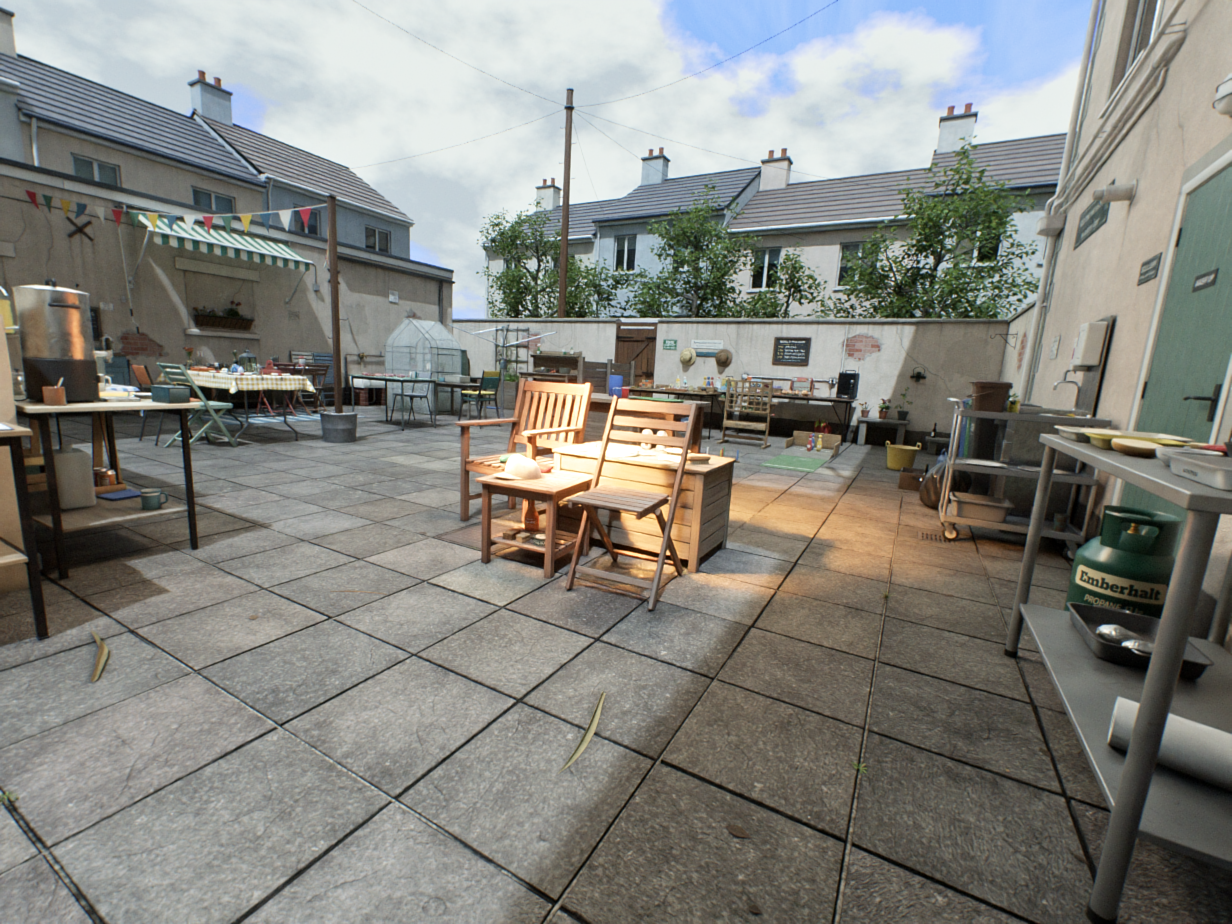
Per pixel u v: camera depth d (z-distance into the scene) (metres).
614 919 1.021
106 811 1.198
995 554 3.415
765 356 9.885
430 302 12.912
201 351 8.155
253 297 9.534
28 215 7.064
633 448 3.351
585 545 2.967
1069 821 1.313
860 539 3.583
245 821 1.192
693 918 1.031
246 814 1.210
